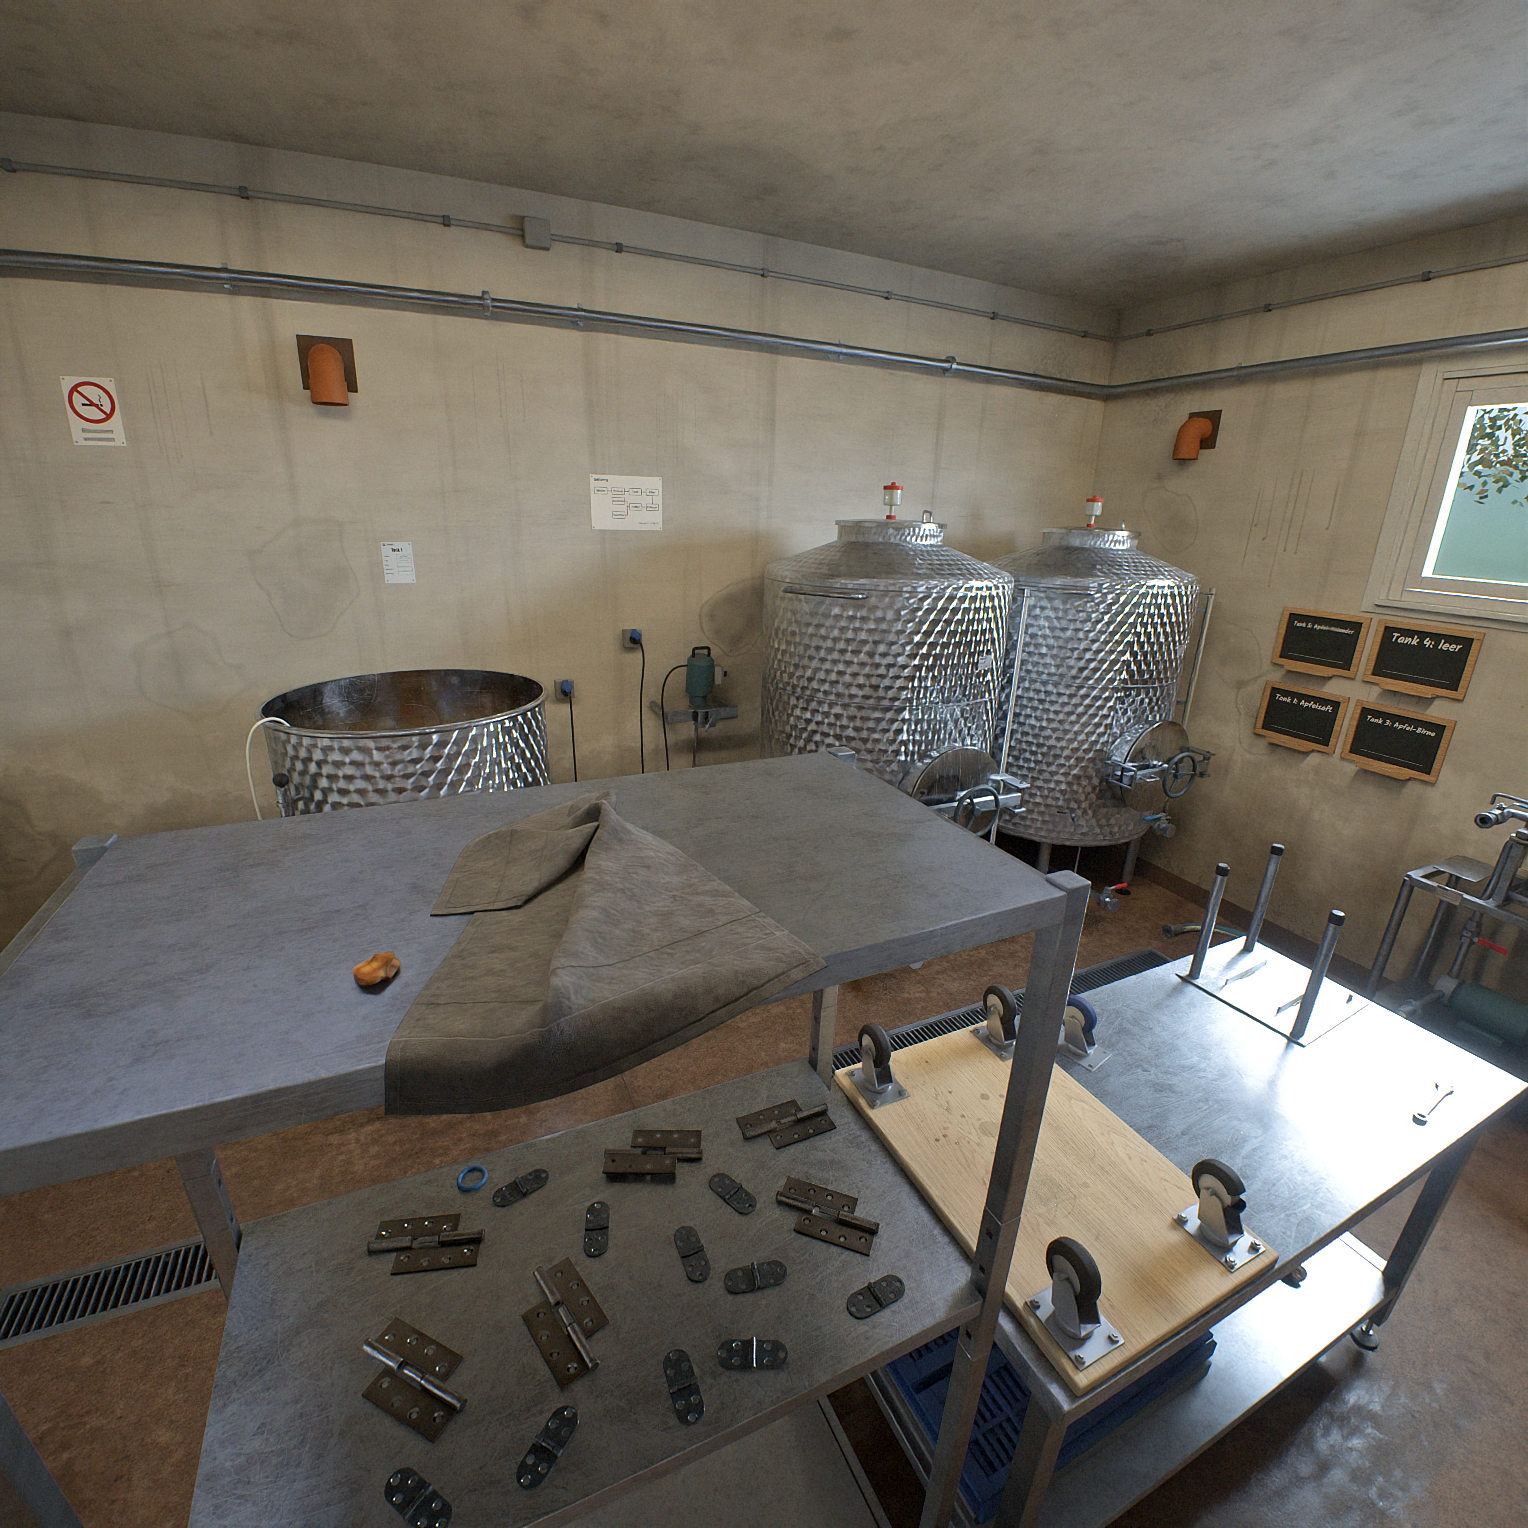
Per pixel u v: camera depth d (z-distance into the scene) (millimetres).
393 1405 713
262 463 2413
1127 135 1991
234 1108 403
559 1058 468
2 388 2072
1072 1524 1175
